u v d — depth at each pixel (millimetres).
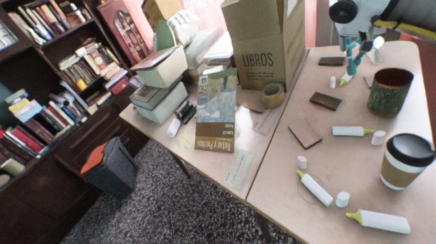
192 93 1062
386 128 445
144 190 1759
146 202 1637
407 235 306
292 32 657
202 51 1077
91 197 1923
